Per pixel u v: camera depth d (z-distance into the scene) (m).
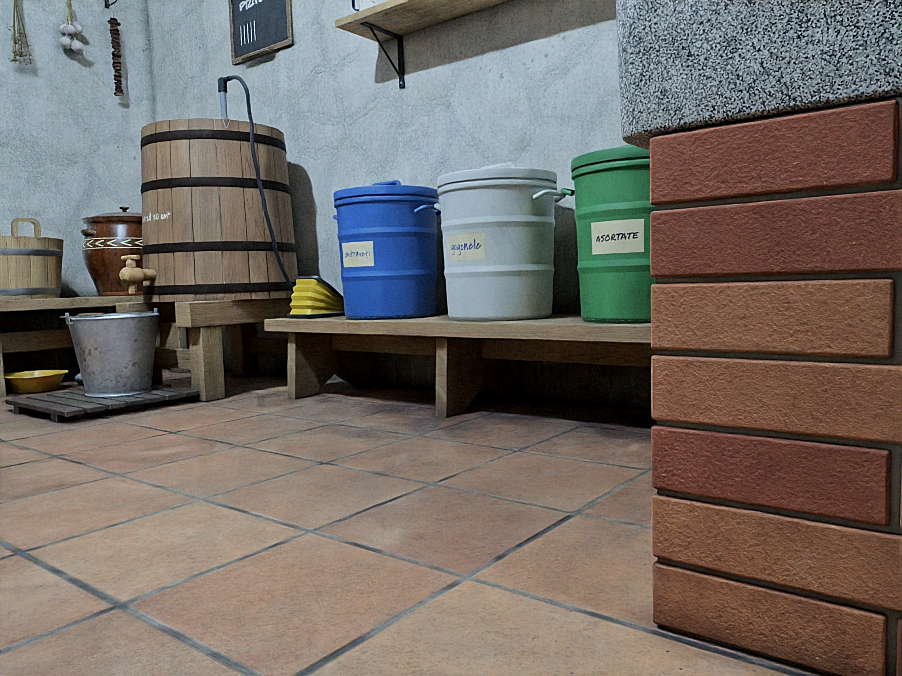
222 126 2.401
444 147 2.398
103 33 3.285
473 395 2.059
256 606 0.841
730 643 0.710
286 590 0.883
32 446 1.760
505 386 2.192
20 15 2.949
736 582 0.703
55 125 3.128
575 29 2.063
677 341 0.717
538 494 1.243
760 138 0.653
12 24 2.983
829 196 0.623
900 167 0.592
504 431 1.767
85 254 3.037
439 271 2.454
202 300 2.401
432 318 2.131
